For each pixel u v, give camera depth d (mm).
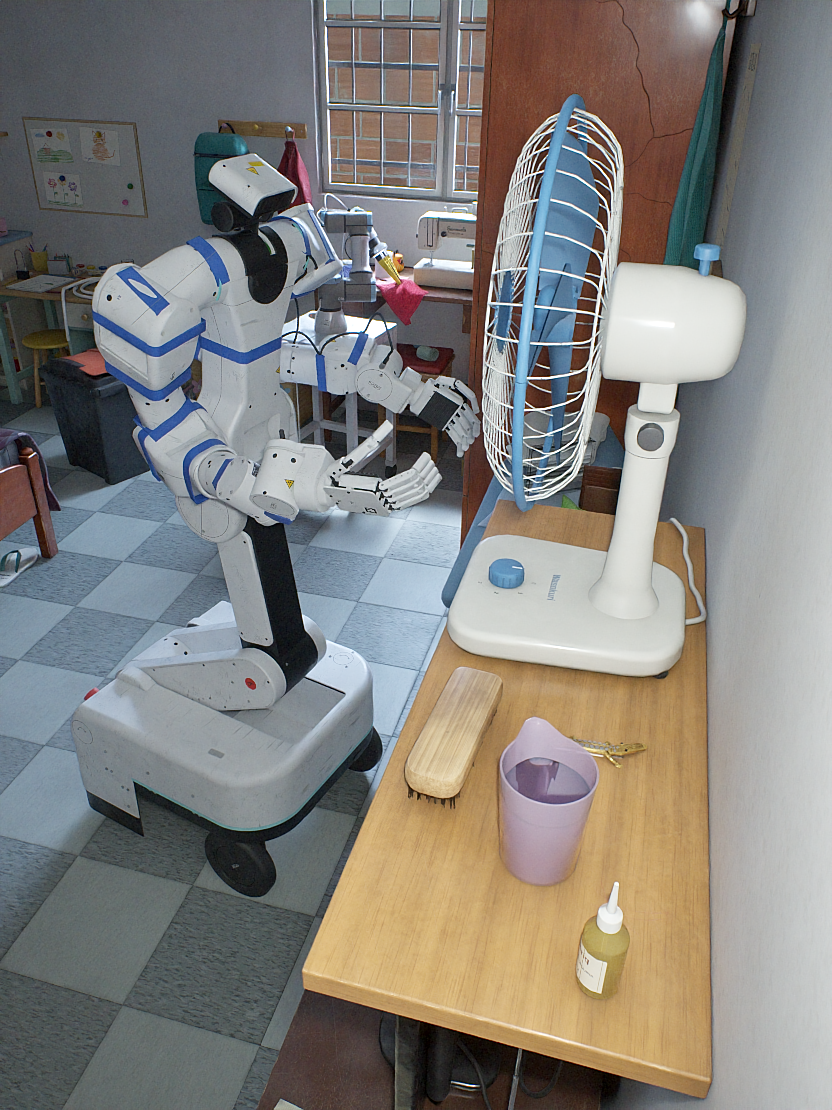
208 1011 1794
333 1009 1117
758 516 665
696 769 711
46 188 4360
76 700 2590
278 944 1925
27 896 2018
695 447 1430
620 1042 521
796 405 577
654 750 729
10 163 4361
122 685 2073
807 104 745
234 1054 1721
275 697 1882
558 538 1022
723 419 1044
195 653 2225
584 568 907
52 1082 1671
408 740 734
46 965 1874
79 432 3762
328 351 1727
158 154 4141
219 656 1938
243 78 3872
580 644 798
